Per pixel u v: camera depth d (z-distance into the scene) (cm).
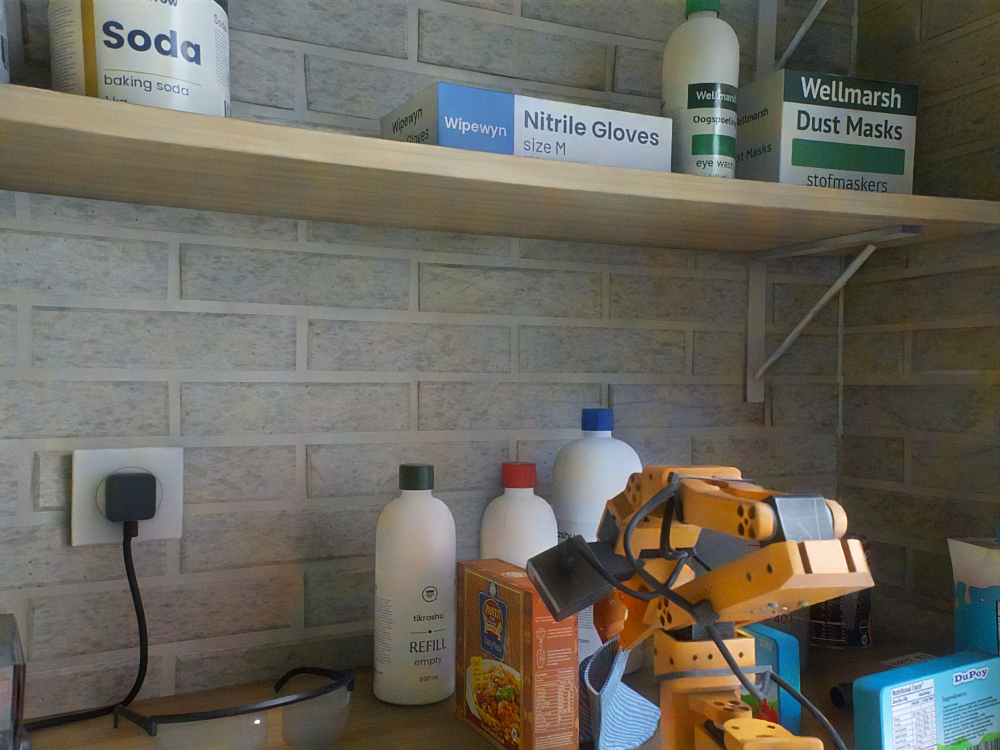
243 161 66.8
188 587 86.6
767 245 105.4
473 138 77.1
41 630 81.9
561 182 74.3
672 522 65.4
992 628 87.8
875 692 65.4
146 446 85.2
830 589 50.1
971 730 71.2
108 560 83.8
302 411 90.5
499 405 99.2
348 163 67.2
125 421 84.1
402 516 81.8
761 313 112.2
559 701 68.7
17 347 81.1
